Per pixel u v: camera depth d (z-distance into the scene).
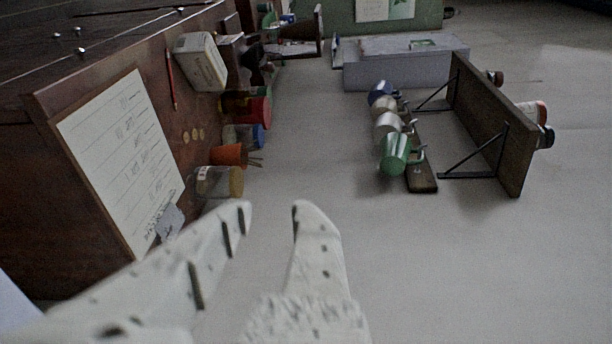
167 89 0.715
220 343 0.571
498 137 0.815
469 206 0.791
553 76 1.384
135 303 0.069
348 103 1.360
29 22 1.265
